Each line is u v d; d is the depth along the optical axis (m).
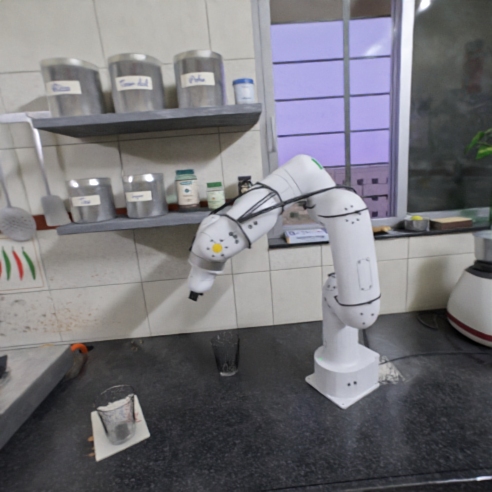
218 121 0.836
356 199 0.541
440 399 0.691
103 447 0.634
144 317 1.058
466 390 0.712
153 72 0.758
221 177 0.965
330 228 0.551
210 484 0.543
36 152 0.890
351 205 0.533
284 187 0.606
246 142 0.944
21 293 1.018
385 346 0.906
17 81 0.878
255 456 0.589
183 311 1.059
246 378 0.816
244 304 1.064
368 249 0.552
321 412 0.681
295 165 0.609
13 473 0.601
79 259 1.002
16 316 1.035
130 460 0.603
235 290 1.051
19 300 1.023
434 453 0.567
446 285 1.085
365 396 0.717
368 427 0.632
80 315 1.045
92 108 0.771
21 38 0.855
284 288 1.058
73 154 0.928
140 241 0.998
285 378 0.803
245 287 1.050
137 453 0.617
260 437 0.630
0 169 0.901
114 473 0.579
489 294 0.848
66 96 0.740
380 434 0.614
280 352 0.921
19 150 0.919
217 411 0.709
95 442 0.648
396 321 1.043
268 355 0.910
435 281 1.079
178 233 0.998
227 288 1.048
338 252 0.554
